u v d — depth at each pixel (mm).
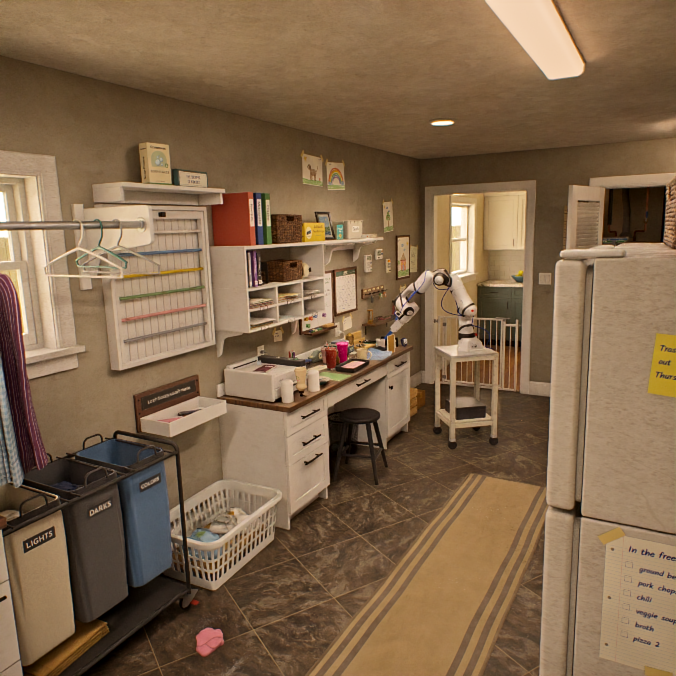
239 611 2691
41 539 2042
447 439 4784
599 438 1038
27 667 2142
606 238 5679
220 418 3516
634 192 6983
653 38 2261
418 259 6255
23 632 2014
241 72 2582
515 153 5649
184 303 3185
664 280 946
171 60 2374
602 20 2042
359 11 1894
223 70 2543
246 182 3610
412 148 5246
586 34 2190
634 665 1078
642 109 3702
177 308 3143
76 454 2520
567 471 1075
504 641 2450
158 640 2513
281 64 2475
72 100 2527
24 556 1993
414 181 6014
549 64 2384
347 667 2324
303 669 2325
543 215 5625
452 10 1908
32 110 2371
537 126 4241
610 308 992
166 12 1857
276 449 3347
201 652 2420
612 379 1010
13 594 1980
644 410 994
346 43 2218
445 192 6034
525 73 2735
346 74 2665
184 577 2916
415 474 4125
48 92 2427
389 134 4419
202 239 3218
